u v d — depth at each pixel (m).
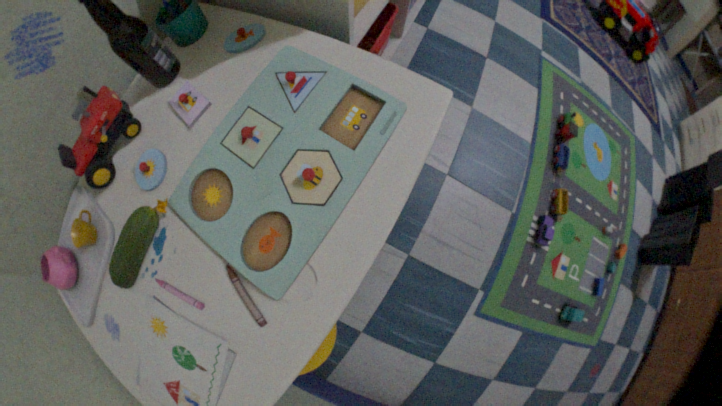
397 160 0.295
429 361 0.618
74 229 0.273
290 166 0.292
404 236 0.752
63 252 0.243
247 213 0.280
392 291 0.707
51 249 0.244
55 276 0.224
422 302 0.685
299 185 0.284
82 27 0.248
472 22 0.968
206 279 0.275
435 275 0.706
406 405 0.570
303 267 0.263
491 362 0.578
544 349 0.544
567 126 0.712
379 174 0.293
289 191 0.283
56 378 0.118
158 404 0.213
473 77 0.884
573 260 0.629
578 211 0.679
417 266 0.721
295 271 0.257
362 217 0.281
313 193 0.280
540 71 0.864
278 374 0.233
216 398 0.219
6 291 0.144
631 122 0.732
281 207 0.279
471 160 0.796
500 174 0.770
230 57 0.366
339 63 0.341
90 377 0.187
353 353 0.657
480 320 0.638
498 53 0.909
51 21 0.185
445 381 0.583
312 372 0.645
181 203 0.291
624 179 0.663
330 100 0.310
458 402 0.542
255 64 0.356
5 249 0.177
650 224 0.554
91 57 0.295
